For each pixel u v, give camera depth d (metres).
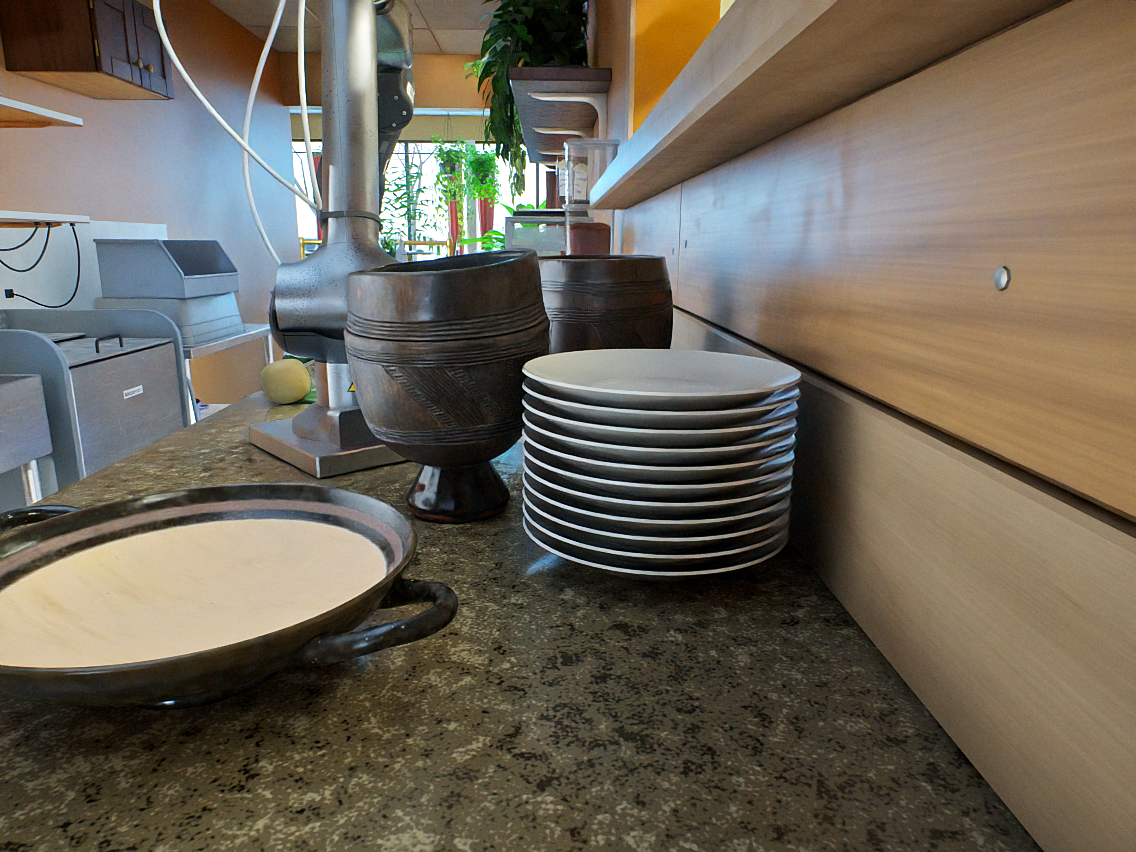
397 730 0.265
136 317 2.432
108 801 0.230
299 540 0.363
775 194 0.473
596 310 0.555
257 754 0.252
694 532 0.381
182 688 0.228
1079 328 0.202
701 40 1.307
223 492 0.376
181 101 3.660
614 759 0.251
